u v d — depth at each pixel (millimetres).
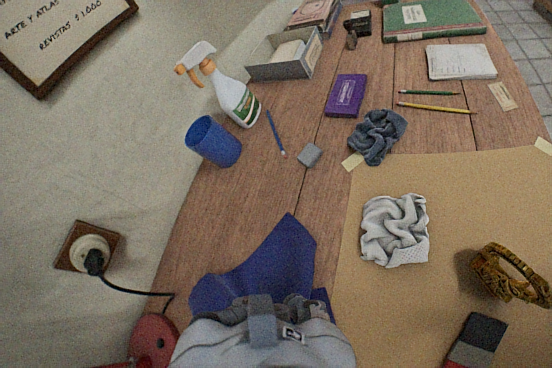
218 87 364
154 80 298
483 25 490
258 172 345
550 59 1296
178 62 280
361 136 353
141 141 251
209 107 435
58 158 97
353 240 233
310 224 260
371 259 199
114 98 211
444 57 453
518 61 1381
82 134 143
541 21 1662
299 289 170
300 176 327
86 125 153
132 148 230
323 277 196
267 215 278
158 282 159
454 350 88
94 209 126
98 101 180
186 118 366
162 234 229
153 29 296
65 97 124
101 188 151
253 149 389
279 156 366
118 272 112
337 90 446
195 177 350
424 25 545
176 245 226
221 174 351
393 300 159
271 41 640
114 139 199
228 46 513
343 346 53
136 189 214
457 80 410
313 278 196
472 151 291
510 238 178
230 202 301
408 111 384
